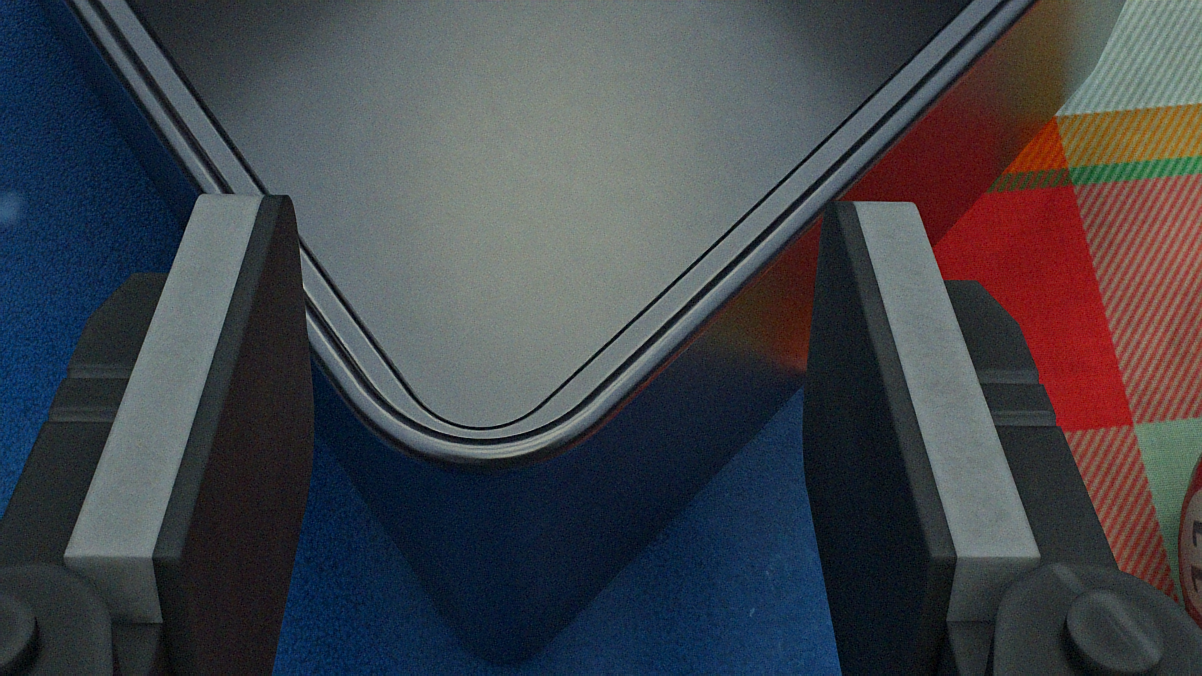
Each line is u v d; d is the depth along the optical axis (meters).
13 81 0.320
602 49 0.328
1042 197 0.319
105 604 0.072
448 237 0.307
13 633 0.068
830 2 0.336
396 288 0.301
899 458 0.085
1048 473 0.090
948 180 0.278
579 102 0.322
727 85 0.325
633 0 0.334
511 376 0.294
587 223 0.309
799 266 0.238
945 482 0.083
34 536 0.083
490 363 0.295
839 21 0.334
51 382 0.291
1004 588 0.079
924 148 0.251
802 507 0.288
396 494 0.242
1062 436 0.093
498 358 0.295
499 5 0.332
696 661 0.274
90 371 0.095
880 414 0.090
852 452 0.099
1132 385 0.301
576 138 0.318
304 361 0.113
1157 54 0.336
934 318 0.095
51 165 0.312
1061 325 0.306
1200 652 0.072
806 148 0.319
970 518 0.080
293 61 0.324
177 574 0.077
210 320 0.092
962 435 0.086
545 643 0.265
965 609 0.080
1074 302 0.308
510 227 0.308
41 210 0.307
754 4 0.335
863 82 0.327
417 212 0.309
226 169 0.200
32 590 0.072
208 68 0.322
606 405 0.184
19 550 0.082
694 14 0.333
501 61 0.326
